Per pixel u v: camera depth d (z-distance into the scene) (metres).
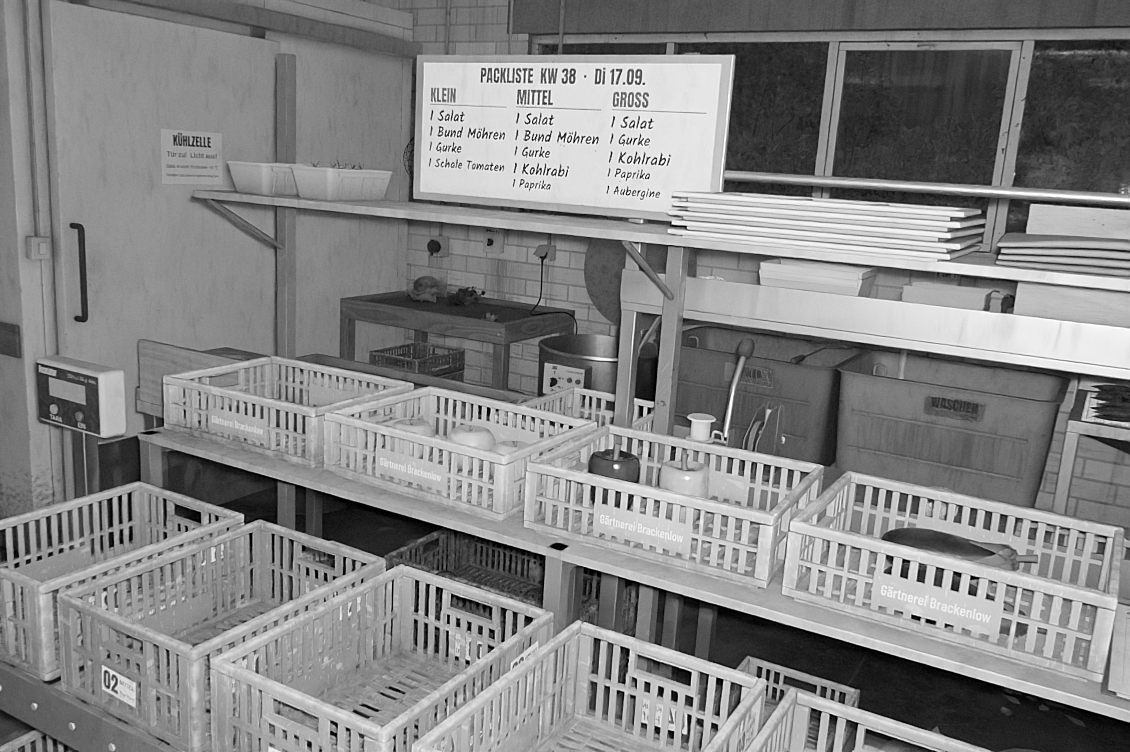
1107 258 1.251
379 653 1.606
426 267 5.301
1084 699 1.155
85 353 3.649
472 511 1.607
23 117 3.374
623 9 4.494
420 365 4.704
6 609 1.532
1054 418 3.388
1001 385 3.878
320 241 4.717
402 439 1.807
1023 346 1.556
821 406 3.704
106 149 3.591
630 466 1.612
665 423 1.789
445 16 4.989
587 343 4.655
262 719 1.262
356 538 4.088
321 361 3.243
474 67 1.859
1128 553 1.977
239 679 1.271
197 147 3.936
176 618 1.647
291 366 2.172
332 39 4.477
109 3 3.581
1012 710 3.050
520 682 1.328
